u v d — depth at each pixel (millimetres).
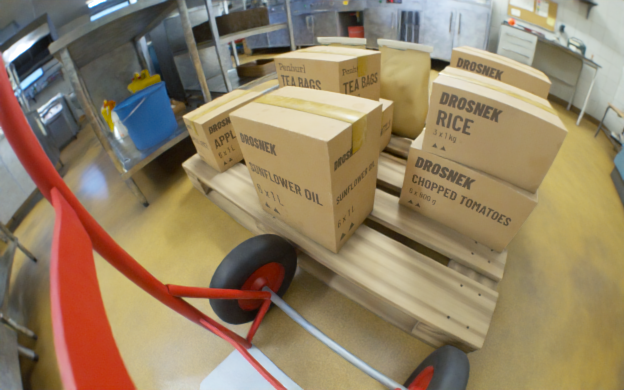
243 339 473
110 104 930
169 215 877
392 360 479
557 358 363
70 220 86
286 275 572
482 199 447
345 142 361
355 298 582
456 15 1573
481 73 482
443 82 361
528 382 352
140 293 623
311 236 560
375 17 2080
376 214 613
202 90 930
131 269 199
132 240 791
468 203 479
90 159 1551
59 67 2758
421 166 509
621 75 857
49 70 2496
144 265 703
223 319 442
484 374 407
